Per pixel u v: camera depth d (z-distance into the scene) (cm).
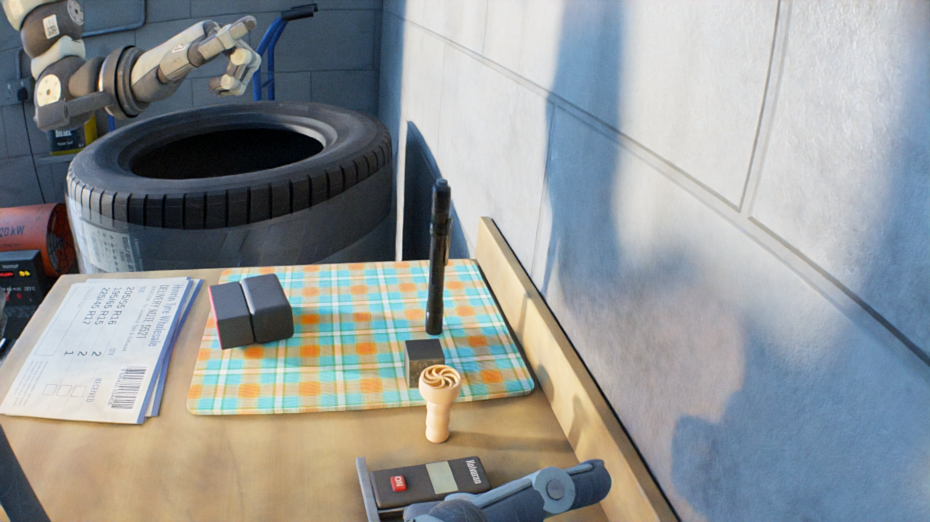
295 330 46.2
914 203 12.7
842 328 16.1
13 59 147.6
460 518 12.6
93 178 71.0
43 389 34.6
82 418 33.0
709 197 23.9
